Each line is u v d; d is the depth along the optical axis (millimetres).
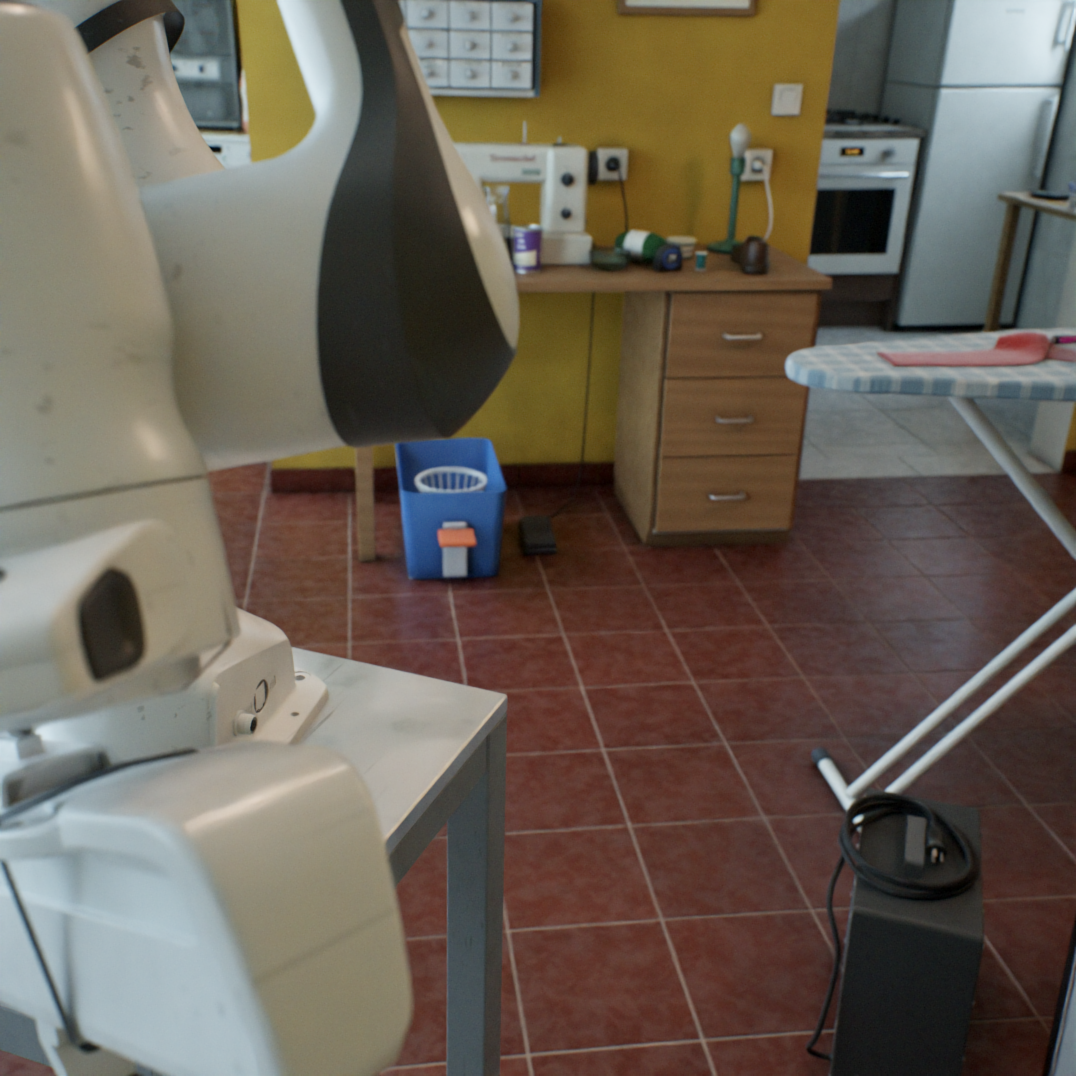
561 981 1921
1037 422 4290
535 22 3246
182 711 793
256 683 869
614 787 2400
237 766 309
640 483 3517
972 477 4097
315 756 307
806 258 3757
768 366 3284
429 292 371
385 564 3335
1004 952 2018
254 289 374
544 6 3383
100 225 320
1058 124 5668
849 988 1685
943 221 5761
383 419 394
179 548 324
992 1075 1790
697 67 3499
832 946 2013
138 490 318
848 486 3991
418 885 2118
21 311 303
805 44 3517
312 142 389
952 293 5904
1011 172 5717
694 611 3118
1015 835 2303
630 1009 1873
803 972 1956
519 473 3901
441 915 2050
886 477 4083
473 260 381
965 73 5515
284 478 3791
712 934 2027
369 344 373
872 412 4754
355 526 3575
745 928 2043
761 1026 1851
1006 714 2699
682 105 3533
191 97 5282
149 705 785
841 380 1887
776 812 2339
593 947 1990
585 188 3263
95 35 645
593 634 2987
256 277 373
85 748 381
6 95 307
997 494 3954
